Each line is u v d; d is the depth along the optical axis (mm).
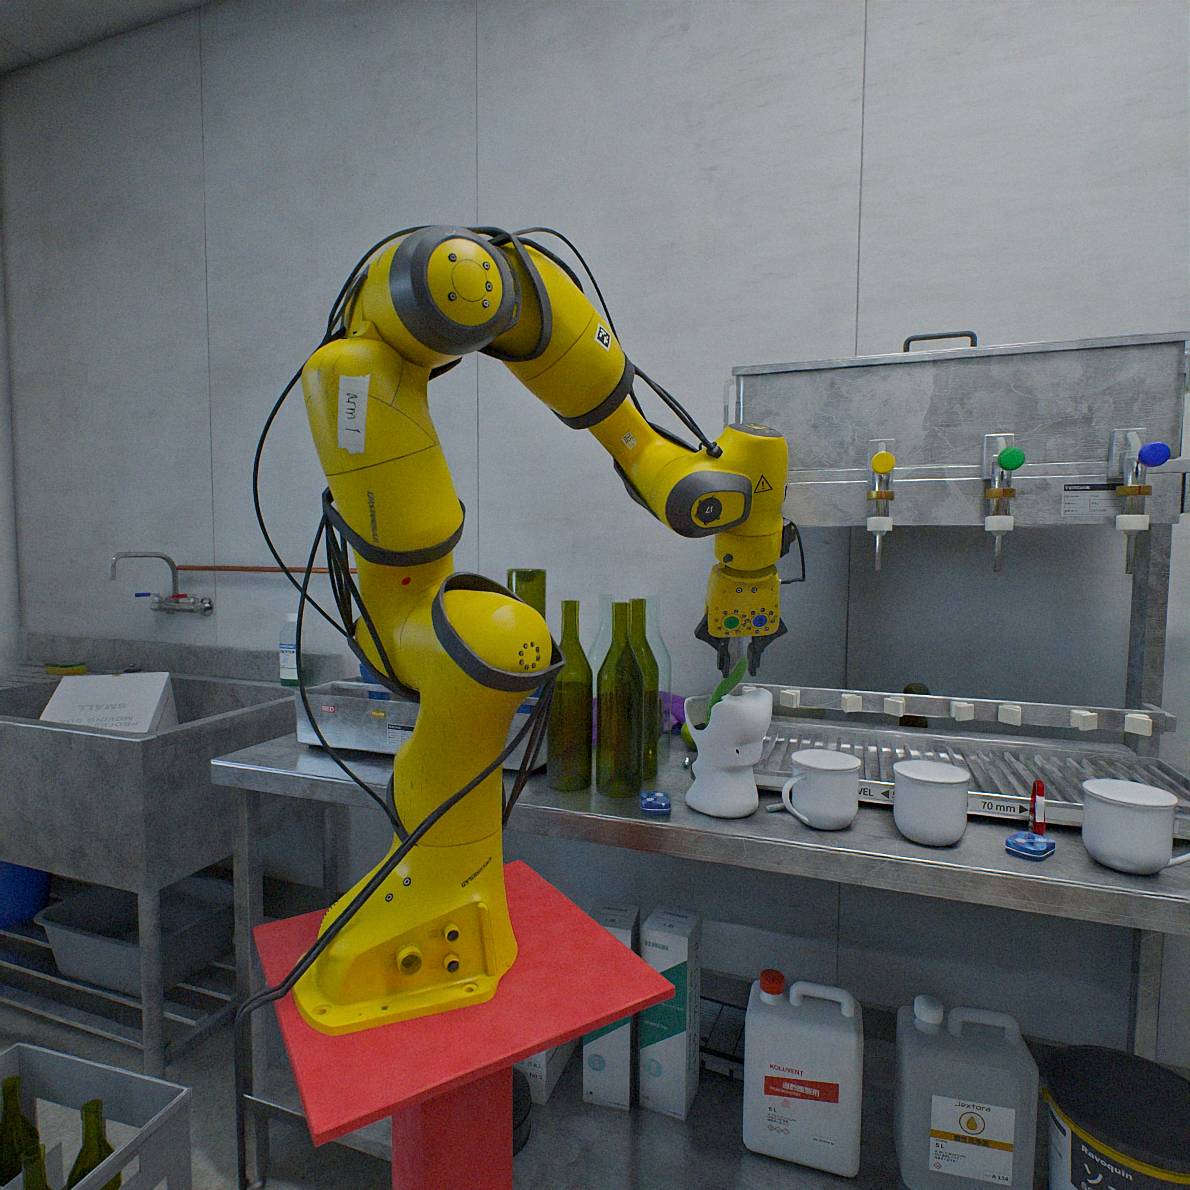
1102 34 1368
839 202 1546
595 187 1731
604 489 1769
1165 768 1169
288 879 2196
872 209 1525
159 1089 1229
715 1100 1371
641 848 1032
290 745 1410
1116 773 1152
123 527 2351
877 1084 1415
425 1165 699
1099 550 1420
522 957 748
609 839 1048
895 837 974
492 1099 735
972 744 1294
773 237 1597
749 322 1626
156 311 2245
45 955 2200
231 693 2067
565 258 1768
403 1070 584
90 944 1740
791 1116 1215
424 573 713
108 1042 1815
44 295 2415
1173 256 1351
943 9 1457
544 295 677
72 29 2213
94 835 1515
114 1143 1506
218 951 1884
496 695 640
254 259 2100
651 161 1681
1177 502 1079
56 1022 1890
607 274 1734
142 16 2157
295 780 1246
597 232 1736
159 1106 1231
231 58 2085
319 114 1992
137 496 2321
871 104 1513
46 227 2392
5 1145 1302
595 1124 1312
